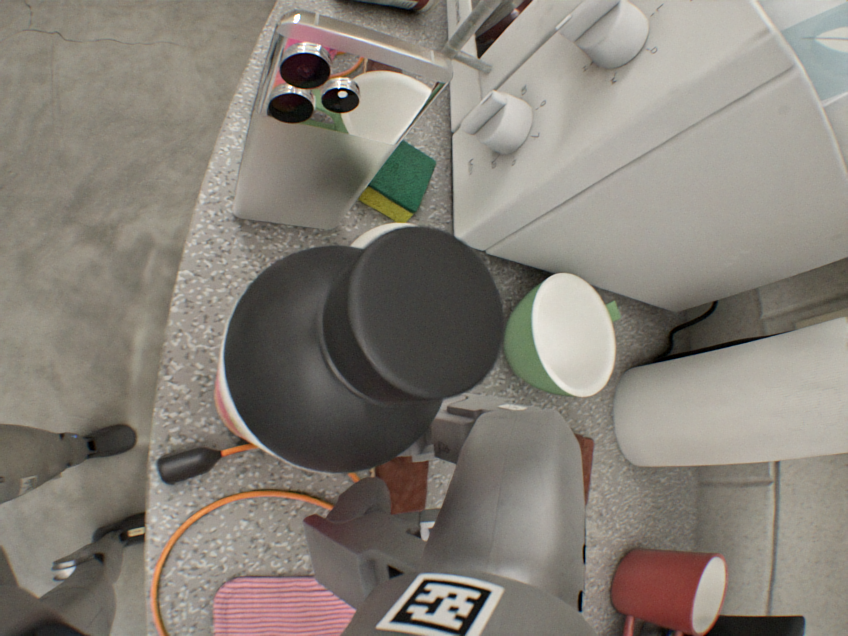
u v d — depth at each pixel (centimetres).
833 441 20.2
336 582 11.8
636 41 16.5
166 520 18.9
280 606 20.0
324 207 25.3
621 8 15.6
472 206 29.9
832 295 33.1
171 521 19.1
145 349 94.8
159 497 19.1
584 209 25.7
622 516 35.7
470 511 9.2
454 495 10.0
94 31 101.9
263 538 21.3
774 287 40.3
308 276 7.6
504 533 8.4
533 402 33.5
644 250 30.9
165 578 17.8
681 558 29.2
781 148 16.8
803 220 23.2
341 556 11.3
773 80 13.0
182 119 113.6
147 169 104.9
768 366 25.5
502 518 8.7
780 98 13.6
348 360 5.6
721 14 12.5
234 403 7.8
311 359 6.9
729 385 28.1
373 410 7.2
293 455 7.6
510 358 30.6
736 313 44.9
